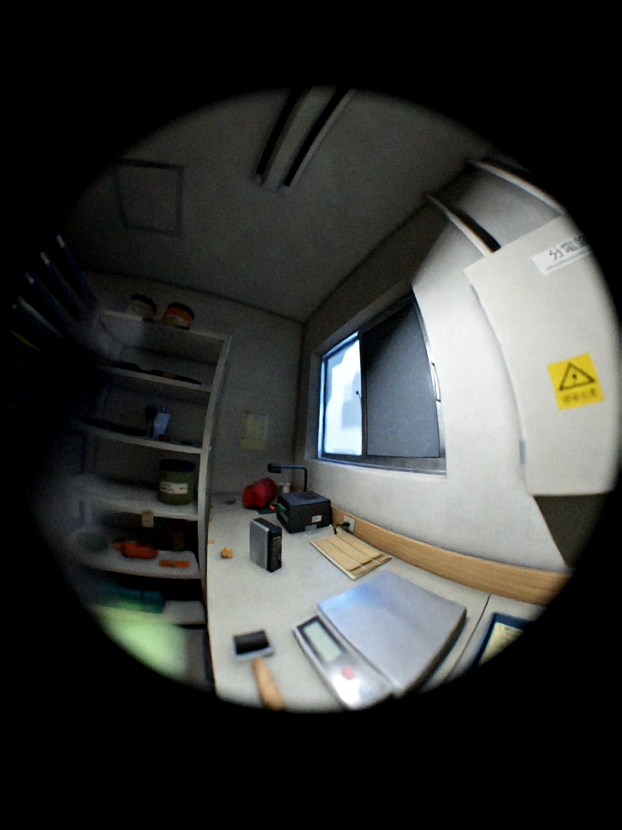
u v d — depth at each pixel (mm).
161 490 654
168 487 664
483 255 341
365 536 578
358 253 933
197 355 1067
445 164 292
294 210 678
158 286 1038
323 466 998
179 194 465
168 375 722
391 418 780
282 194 583
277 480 1267
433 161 302
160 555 557
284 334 1593
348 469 810
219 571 330
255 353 1405
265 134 276
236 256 963
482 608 135
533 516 178
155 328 733
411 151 292
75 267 285
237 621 182
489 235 303
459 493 366
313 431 1300
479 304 380
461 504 350
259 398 1345
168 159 264
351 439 1031
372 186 508
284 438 1378
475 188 281
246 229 775
